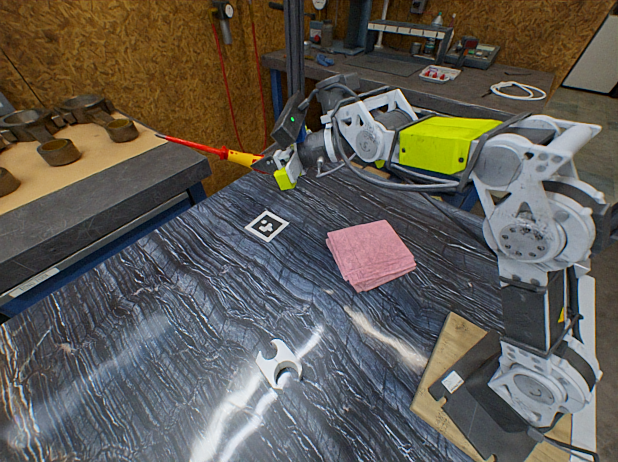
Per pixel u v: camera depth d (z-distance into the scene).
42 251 0.537
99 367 0.436
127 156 0.751
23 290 0.544
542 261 0.224
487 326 0.490
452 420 0.371
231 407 0.399
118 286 0.544
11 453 0.360
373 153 0.320
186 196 0.765
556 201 0.209
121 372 0.431
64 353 0.451
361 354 0.454
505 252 0.246
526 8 1.286
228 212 0.705
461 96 1.110
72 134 0.841
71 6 0.898
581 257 0.212
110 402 0.402
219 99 1.516
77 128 0.871
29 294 0.579
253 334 0.477
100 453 0.361
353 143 0.343
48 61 0.914
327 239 0.620
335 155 0.400
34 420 0.386
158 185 0.675
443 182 0.257
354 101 0.367
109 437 0.373
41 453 0.360
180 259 0.594
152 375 0.429
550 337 0.268
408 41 1.675
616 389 1.125
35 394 0.409
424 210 0.716
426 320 0.497
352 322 0.494
